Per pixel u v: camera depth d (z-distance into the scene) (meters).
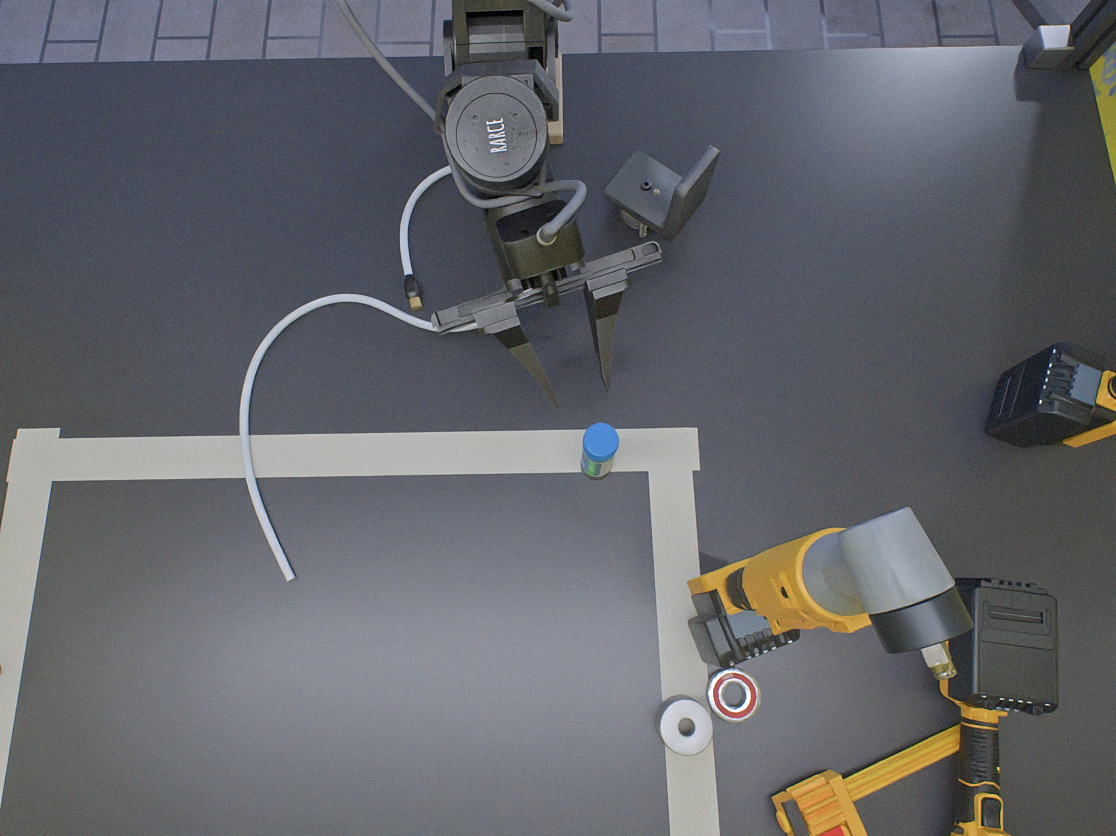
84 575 0.619
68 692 0.596
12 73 0.749
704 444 0.640
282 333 0.672
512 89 0.450
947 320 0.666
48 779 0.579
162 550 0.624
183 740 0.585
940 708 0.583
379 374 0.661
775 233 0.690
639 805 0.568
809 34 1.696
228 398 0.657
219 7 1.740
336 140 0.723
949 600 0.259
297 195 0.708
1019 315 0.666
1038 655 0.520
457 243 0.693
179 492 0.636
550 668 0.595
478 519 0.626
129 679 0.597
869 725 0.580
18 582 0.618
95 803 0.574
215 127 0.729
